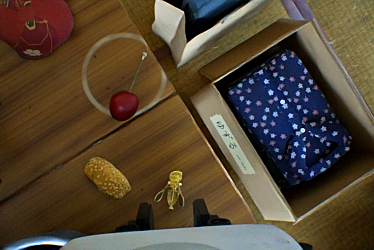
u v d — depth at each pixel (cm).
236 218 37.3
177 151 36.9
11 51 35.8
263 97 90.6
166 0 81.8
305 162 91.7
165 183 36.9
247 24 107.7
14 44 33.5
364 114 86.6
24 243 26.4
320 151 91.5
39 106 36.1
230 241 15.6
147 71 36.6
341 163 99.9
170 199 36.4
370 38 109.8
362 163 92.3
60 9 32.9
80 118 36.3
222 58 93.0
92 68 36.3
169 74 106.6
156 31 102.2
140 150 36.7
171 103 36.8
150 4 106.1
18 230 36.2
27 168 36.1
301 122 90.8
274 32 89.9
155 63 36.6
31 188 36.2
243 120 92.2
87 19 36.2
